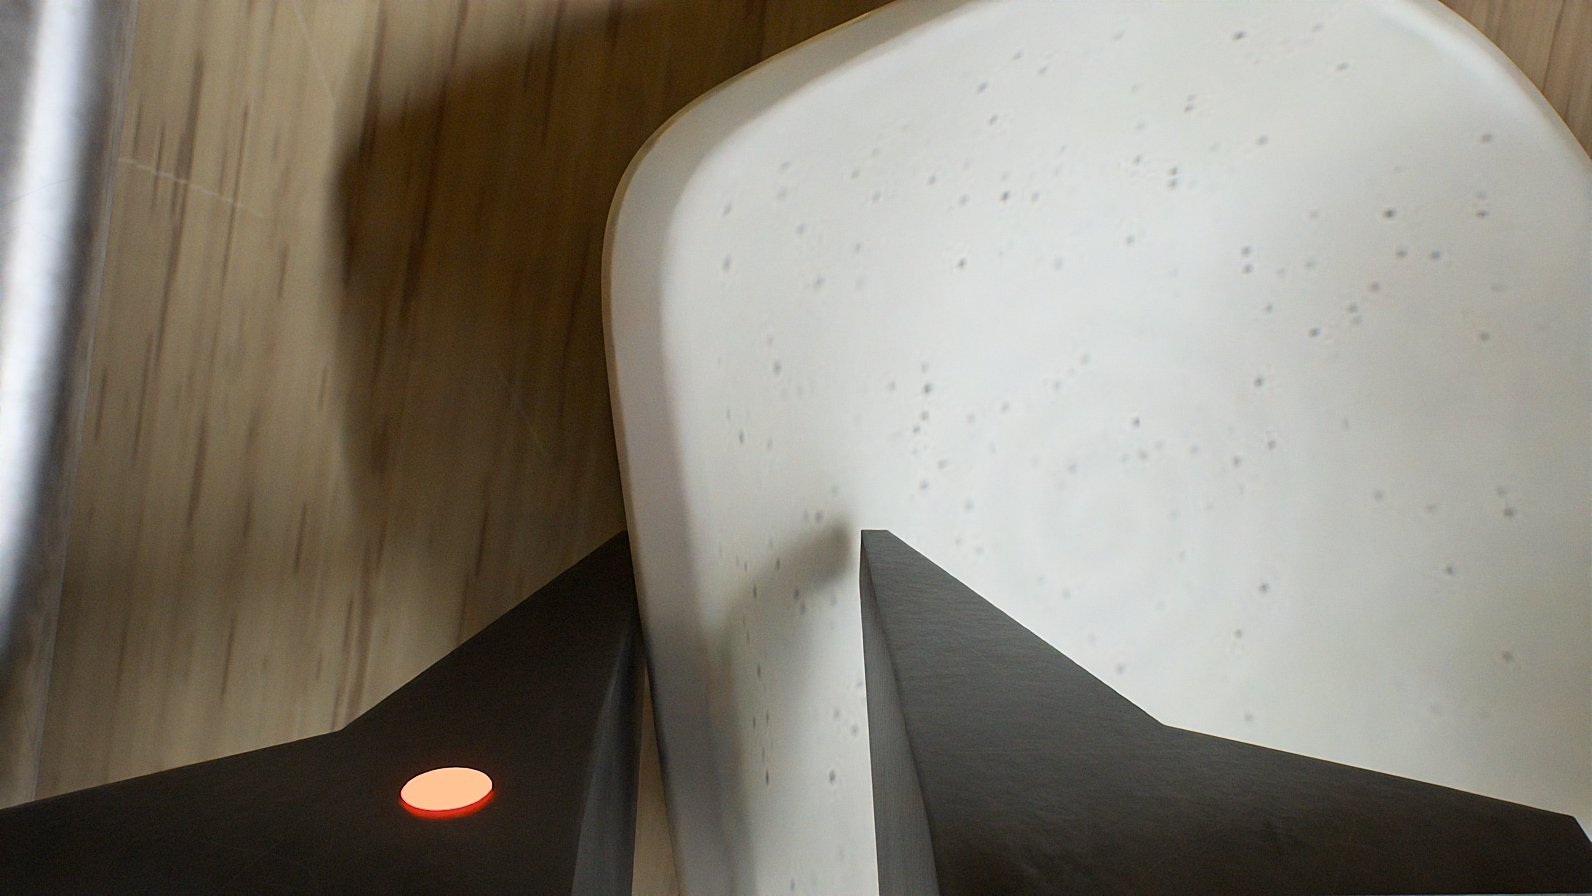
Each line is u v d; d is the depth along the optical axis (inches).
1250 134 5.53
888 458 5.48
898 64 4.44
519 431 5.49
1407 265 5.88
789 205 4.65
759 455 4.91
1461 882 3.10
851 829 5.36
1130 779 3.44
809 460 5.21
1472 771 6.16
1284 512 6.21
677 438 4.35
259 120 5.03
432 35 5.19
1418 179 5.63
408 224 5.25
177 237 4.98
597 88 5.42
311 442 5.23
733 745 4.54
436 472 5.40
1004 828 3.22
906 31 4.44
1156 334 5.88
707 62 5.55
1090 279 5.70
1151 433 5.98
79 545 5.01
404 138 5.20
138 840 3.16
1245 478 6.15
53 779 5.08
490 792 3.36
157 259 4.97
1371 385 6.12
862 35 4.45
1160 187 5.62
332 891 3.04
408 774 3.44
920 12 4.49
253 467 5.17
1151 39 5.02
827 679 5.37
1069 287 5.68
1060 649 5.96
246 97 5.00
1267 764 3.51
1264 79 5.32
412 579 5.42
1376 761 6.22
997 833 3.21
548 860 3.13
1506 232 5.67
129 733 5.15
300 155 5.09
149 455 5.05
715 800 4.57
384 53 5.14
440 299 5.32
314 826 3.21
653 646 4.53
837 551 5.39
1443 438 6.15
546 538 5.58
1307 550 6.25
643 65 5.47
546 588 4.67
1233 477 6.13
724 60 5.57
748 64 5.61
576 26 5.36
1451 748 6.20
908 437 5.51
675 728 4.57
